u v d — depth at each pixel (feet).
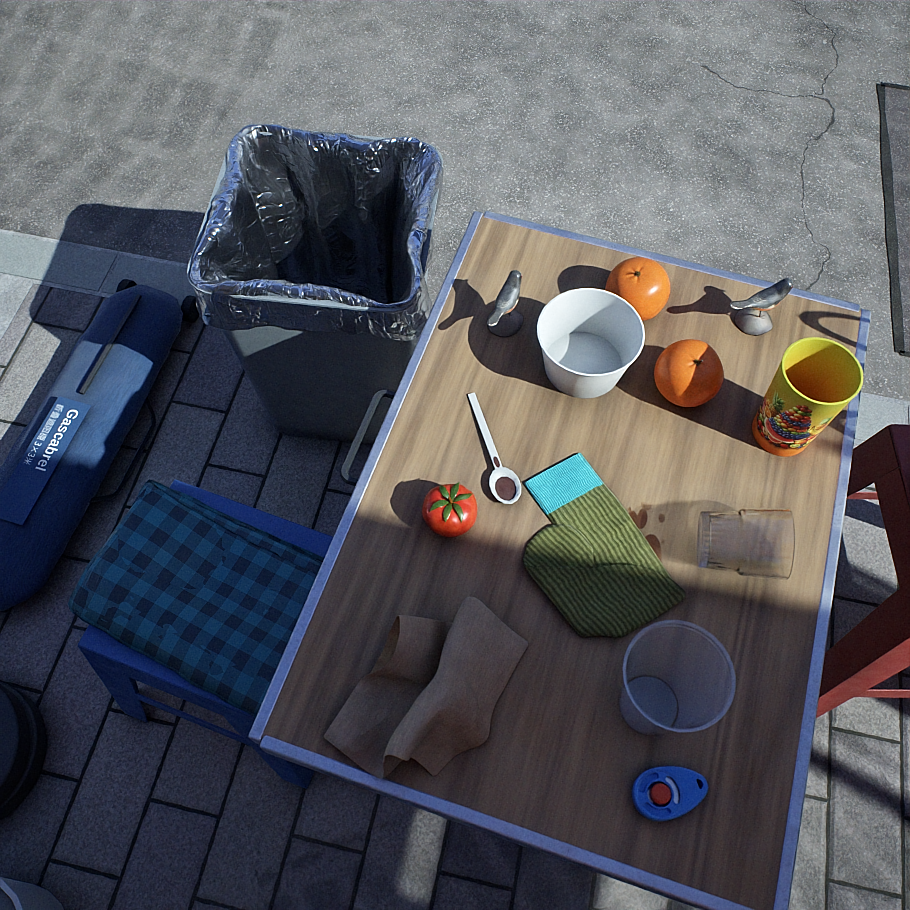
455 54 6.839
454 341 3.339
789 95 6.684
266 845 4.123
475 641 2.641
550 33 6.982
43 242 5.850
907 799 4.266
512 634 2.756
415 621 2.617
